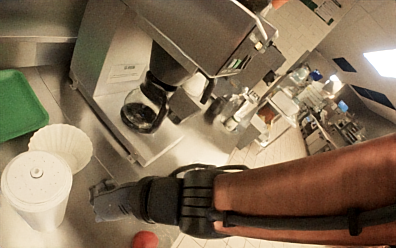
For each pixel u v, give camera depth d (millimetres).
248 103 1175
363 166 67
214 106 1106
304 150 5752
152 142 574
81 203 353
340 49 3548
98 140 496
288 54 2127
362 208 61
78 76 534
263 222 92
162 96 493
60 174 212
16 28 380
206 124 968
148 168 548
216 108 1104
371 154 67
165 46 376
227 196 129
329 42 3788
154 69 459
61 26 509
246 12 284
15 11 345
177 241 1264
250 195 113
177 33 347
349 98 5651
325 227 66
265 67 1793
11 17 346
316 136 5871
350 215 59
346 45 3073
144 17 366
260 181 112
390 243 53
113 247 333
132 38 479
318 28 1879
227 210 118
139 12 367
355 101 5585
